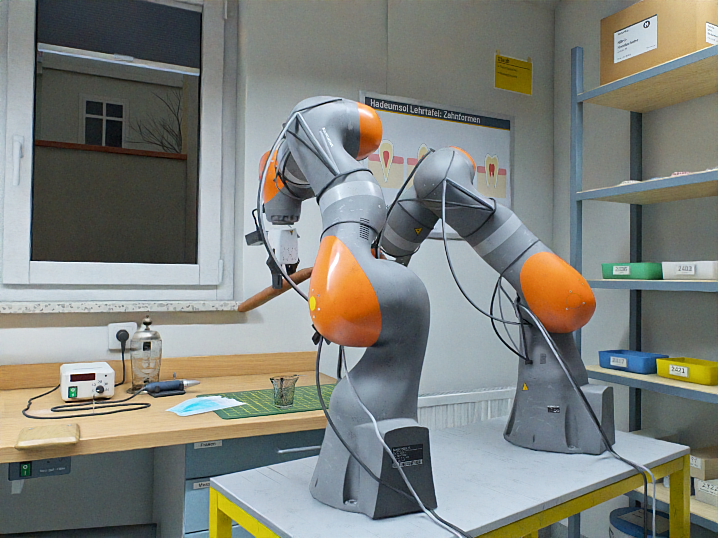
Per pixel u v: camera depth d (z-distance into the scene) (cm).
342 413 105.8
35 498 170.2
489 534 97.2
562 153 253.6
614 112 229.1
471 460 129.9
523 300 143.0
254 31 200.2
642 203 209.5
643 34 181.0
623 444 144.2
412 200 142.4
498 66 245.7
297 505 103.1
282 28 204.6
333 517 98.1
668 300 206.4
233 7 210.2
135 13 196.5
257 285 199.7
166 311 186.7
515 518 101.1
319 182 118.7
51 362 172.4
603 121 233.9
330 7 212.6
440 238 232.3
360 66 217.7
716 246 191.2
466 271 237.6
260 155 200.6
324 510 101.0
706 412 193.1
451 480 116.9
